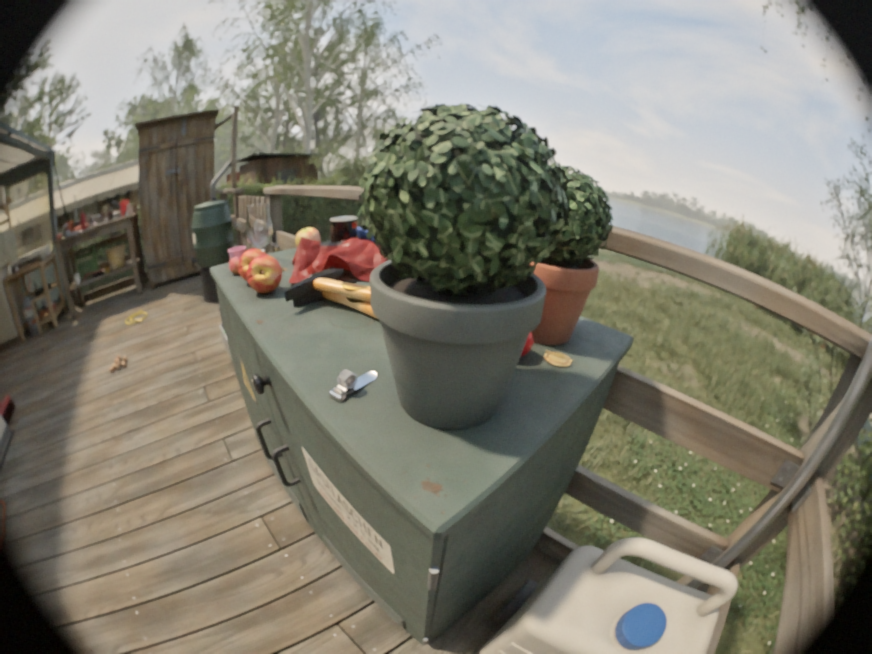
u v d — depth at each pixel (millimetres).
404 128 205
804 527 185
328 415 307
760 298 305
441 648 534
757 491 1217
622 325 3429
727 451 398
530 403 340
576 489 676
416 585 318
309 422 372
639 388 523
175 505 776
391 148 197
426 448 279
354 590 681
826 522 144
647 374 2658
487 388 277
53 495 501
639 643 208
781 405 1997
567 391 360
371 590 557
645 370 2644
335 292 520
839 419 183
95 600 294
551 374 391
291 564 720
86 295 2258
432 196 193
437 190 191
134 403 1171
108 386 1221
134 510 677
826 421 237
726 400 2212
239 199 2118
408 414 319
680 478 1482
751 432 360
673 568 261
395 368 292
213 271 713
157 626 354
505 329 237
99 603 295
